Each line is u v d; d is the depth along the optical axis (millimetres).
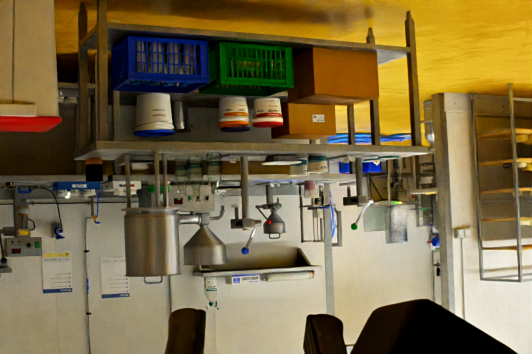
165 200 3681
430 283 12942
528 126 7511
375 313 147
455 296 6963
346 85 4095
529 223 6798
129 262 3505
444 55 5435
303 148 3850
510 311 7248
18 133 5368
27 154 5386
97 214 5203
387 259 12589
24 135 5386
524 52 5386
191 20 4294
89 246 5539
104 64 3458
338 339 274
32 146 5406
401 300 12659
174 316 278
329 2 4039
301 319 6254
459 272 7001
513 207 7348
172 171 5858
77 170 5424
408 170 12895
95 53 4952
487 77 6332
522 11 4291
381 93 6992
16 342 5259
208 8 4069
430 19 4437
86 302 5499
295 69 4192
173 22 4318
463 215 7065
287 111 5747
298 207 6312
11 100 3309
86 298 5501
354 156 4121
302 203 5993
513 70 6051
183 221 5414
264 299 6122
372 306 12402
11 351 5239
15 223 5044
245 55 4108
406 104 7700
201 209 5353
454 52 5343
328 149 3913
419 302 131
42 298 5362
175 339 266
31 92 3351
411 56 4218
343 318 12149
